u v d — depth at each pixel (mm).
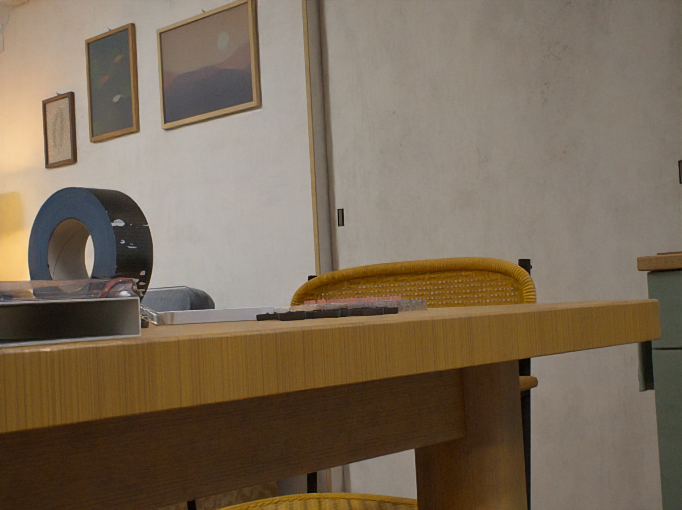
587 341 618
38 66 4153
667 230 2333
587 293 2473
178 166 3528
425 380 646
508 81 2628
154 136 3621
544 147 2555
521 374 1368
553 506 2536
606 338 636
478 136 2692
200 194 3446
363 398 601
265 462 539
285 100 3164
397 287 1557
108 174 3815
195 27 3447
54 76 4071
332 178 3095
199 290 3120
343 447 585
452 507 685
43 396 341
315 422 569
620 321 651
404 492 2902
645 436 2370
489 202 2668
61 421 345
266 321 613
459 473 681
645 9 2371
